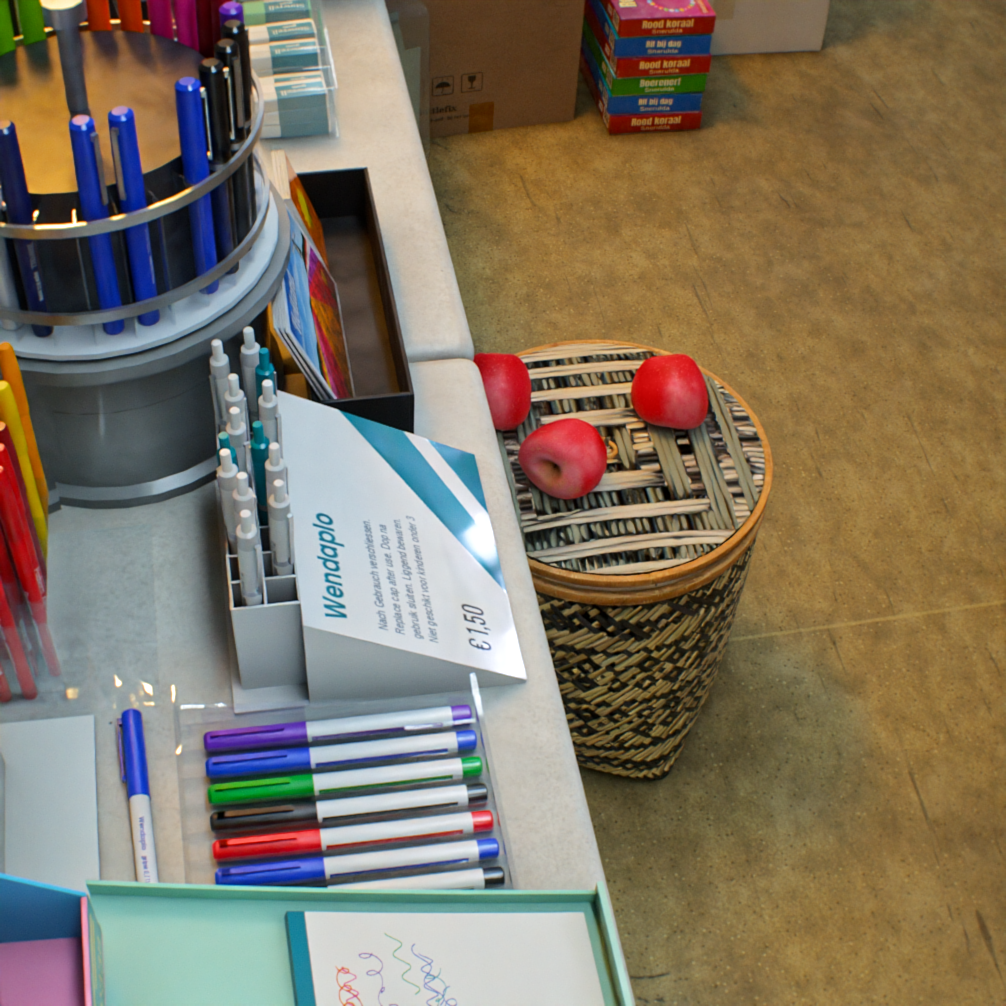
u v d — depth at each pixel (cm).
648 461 174.9
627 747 189.1
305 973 65.1
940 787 196.3
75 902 59.4
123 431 86.9
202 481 91.8
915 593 218.5
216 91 75.6
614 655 174.5
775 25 311.5
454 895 70.1
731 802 194.9
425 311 102.9
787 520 227.6
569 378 184.7
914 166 290.6
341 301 103.0
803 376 248.7
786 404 244.2
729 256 269.1
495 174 283.6
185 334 82.4
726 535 168.2
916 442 239.2
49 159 77.5
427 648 79.9
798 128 297.6
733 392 184.4
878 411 243.7
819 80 310.4
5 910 59.2
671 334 254.7
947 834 191.4
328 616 77.3
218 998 63.5
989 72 317.0
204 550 88.7
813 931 182.3
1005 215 281.2
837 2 334.0
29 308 80.0
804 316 258.8
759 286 263.8
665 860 189.2
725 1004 175.8
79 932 61.5
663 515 169.3
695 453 175.8
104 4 85.4
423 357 100.8
